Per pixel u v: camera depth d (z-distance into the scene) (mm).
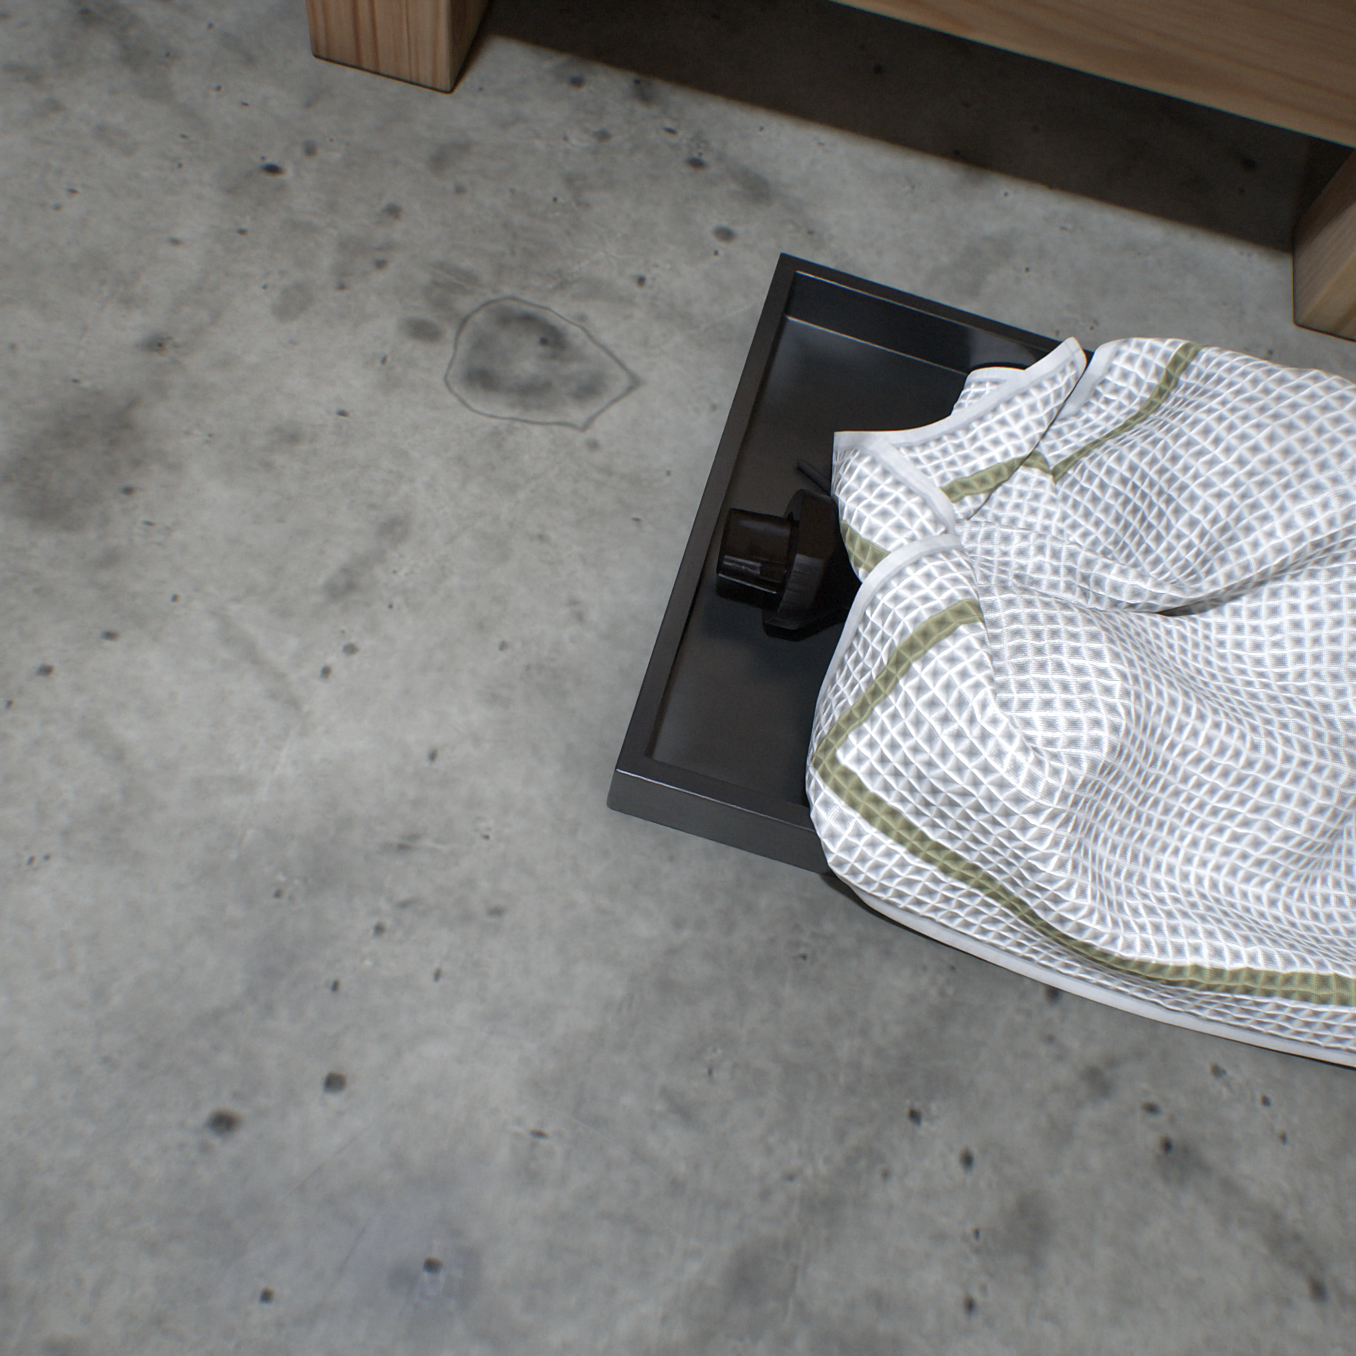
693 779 558
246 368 673
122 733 579
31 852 551
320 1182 513
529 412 689
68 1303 482
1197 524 618
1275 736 577
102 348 665
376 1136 523
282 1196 509
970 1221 545
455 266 724
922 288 771
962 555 566
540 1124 535
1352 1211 571
